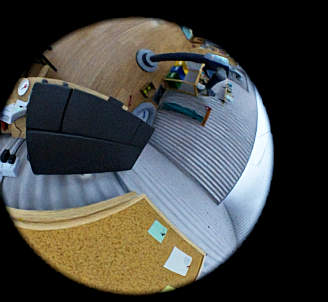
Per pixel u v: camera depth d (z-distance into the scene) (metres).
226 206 0.837
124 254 0.102
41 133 0.093
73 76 0.463
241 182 0.768
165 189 0.546
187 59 0.329
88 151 0.215
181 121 1.362
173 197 0.496
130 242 0.146
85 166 0.238
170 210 0.369
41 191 0.124
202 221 0.338
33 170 0.101
